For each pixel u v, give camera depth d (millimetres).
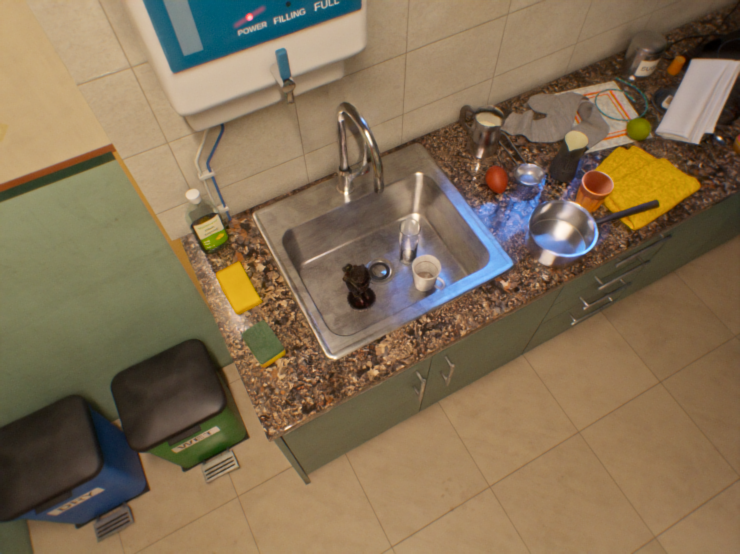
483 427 2066
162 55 792
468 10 1321
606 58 1786
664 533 1885
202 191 1356
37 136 1041
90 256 1353
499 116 1514
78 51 948
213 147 1235
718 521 1903
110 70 1002
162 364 1701
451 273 1585
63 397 1789
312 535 1888
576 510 1922
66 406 1643
